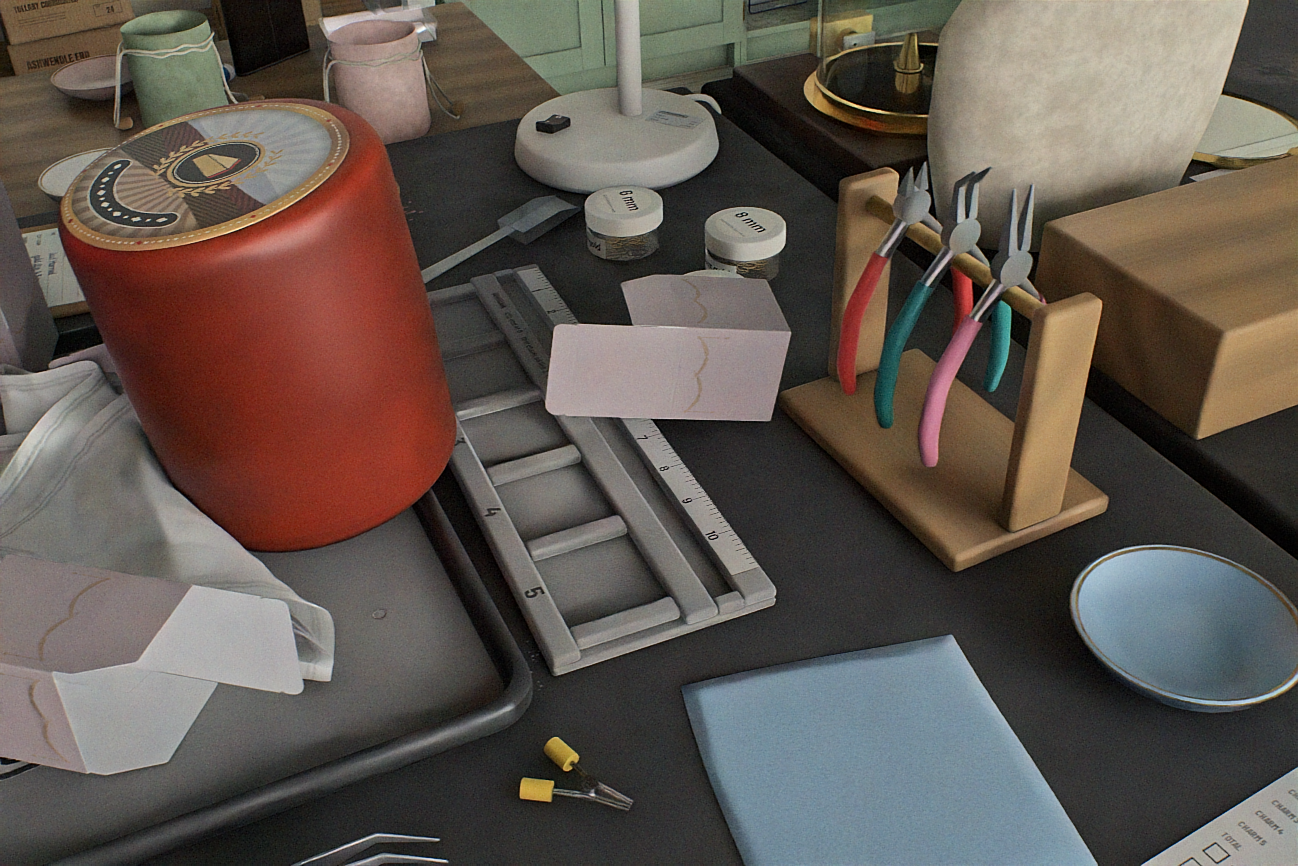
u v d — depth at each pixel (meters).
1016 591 0.524
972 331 0.511
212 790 0.449
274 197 0.469
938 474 0.571
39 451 0.589
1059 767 0.451
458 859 0.428
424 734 0.456
